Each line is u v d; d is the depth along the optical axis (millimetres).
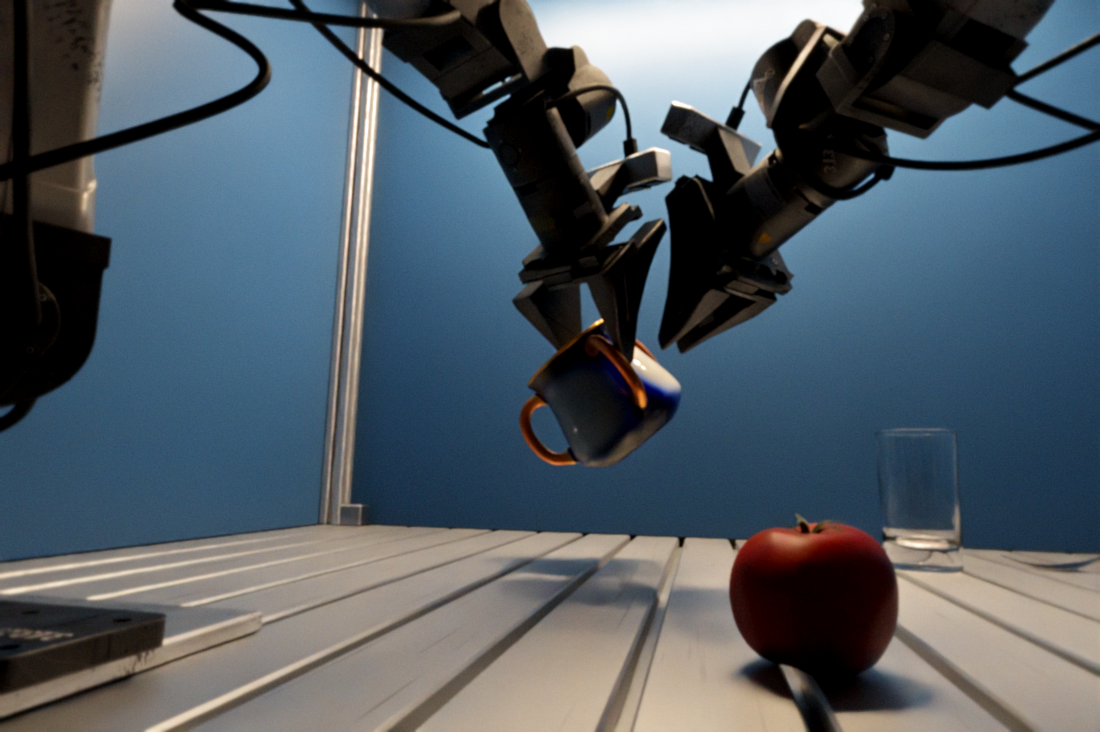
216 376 733
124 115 620
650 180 574
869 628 247
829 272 866
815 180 454
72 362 266
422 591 422
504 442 918
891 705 226
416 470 937
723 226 499
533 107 483
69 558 535
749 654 288
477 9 447
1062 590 486
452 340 958
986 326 818
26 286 246
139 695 219
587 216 523
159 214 659
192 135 703
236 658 264
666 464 869
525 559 596
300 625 323
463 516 913
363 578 468
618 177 580
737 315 531
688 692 235
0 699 193
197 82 711
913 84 394
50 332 255
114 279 607
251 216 794
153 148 653
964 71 386
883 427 823
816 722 243
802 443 839
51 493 546
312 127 922
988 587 492
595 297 513
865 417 829
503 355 939
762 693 236
